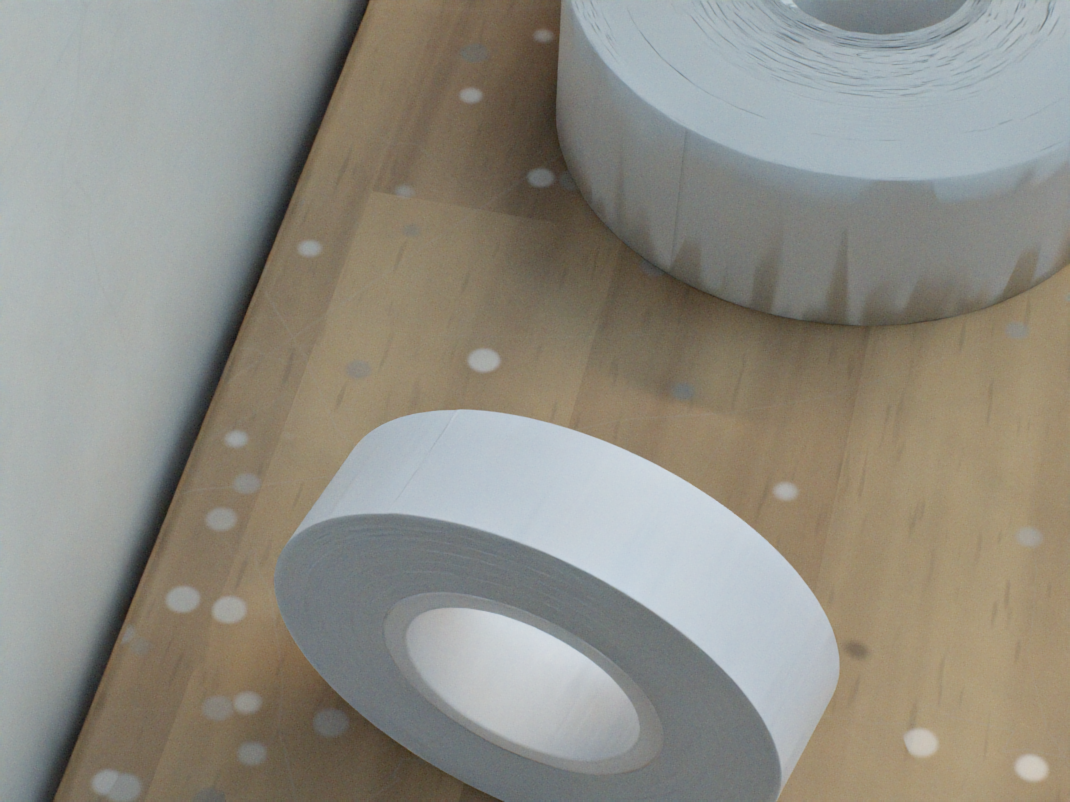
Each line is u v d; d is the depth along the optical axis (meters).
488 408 0.436
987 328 0.449
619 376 0.441
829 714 0.403
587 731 0.376
